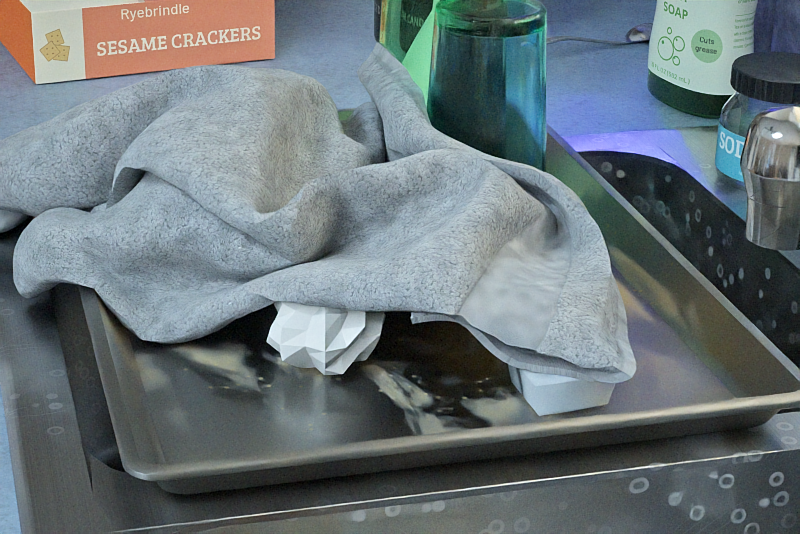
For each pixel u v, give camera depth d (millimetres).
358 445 764
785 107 694
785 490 827
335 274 841
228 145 897
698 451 815
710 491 816
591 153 1181
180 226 890
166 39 1319
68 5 1288
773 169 686
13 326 919
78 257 906
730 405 804
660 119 1253
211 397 849
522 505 792
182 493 765
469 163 893
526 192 889
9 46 1356
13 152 987
